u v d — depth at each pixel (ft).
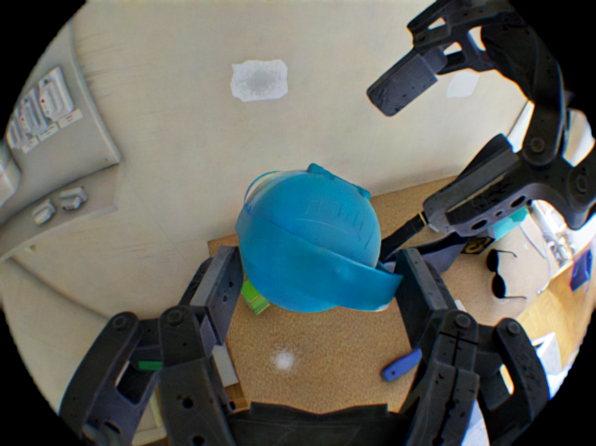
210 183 1.632
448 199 0.235
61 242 1.437
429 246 1.882
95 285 2.072
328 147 1.737
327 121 1.536
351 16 0.977
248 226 0.276
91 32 0.581
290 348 1.580
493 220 0.225
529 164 0.168
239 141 1.442
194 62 0.957
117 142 1.107
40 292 1.569
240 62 1.042
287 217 0.319
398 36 1.124
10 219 0.909
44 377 1.047
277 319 1.690
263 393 1.402
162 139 1.224
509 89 1.703
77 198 0.939
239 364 1.502
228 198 1.818
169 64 0.913
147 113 1.063
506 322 0.188
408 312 0.282
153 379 0.214
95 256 1.740
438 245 1.871
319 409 1.352
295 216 0.319
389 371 1.434
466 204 0.228
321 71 1.221
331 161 1.871
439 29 0.282
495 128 2.205
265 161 1.650
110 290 2.250
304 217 0.321
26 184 0.868
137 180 1.365
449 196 0.234
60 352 1.549
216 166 1.534
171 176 1.455
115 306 2.584
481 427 1.363
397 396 1.386
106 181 1.074
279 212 0.321
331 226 0.324
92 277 1.948
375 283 0.257
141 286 2.406
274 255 0.249
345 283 0.245
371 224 0.352
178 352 0.183
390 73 0.357
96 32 0.599
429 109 1.703
